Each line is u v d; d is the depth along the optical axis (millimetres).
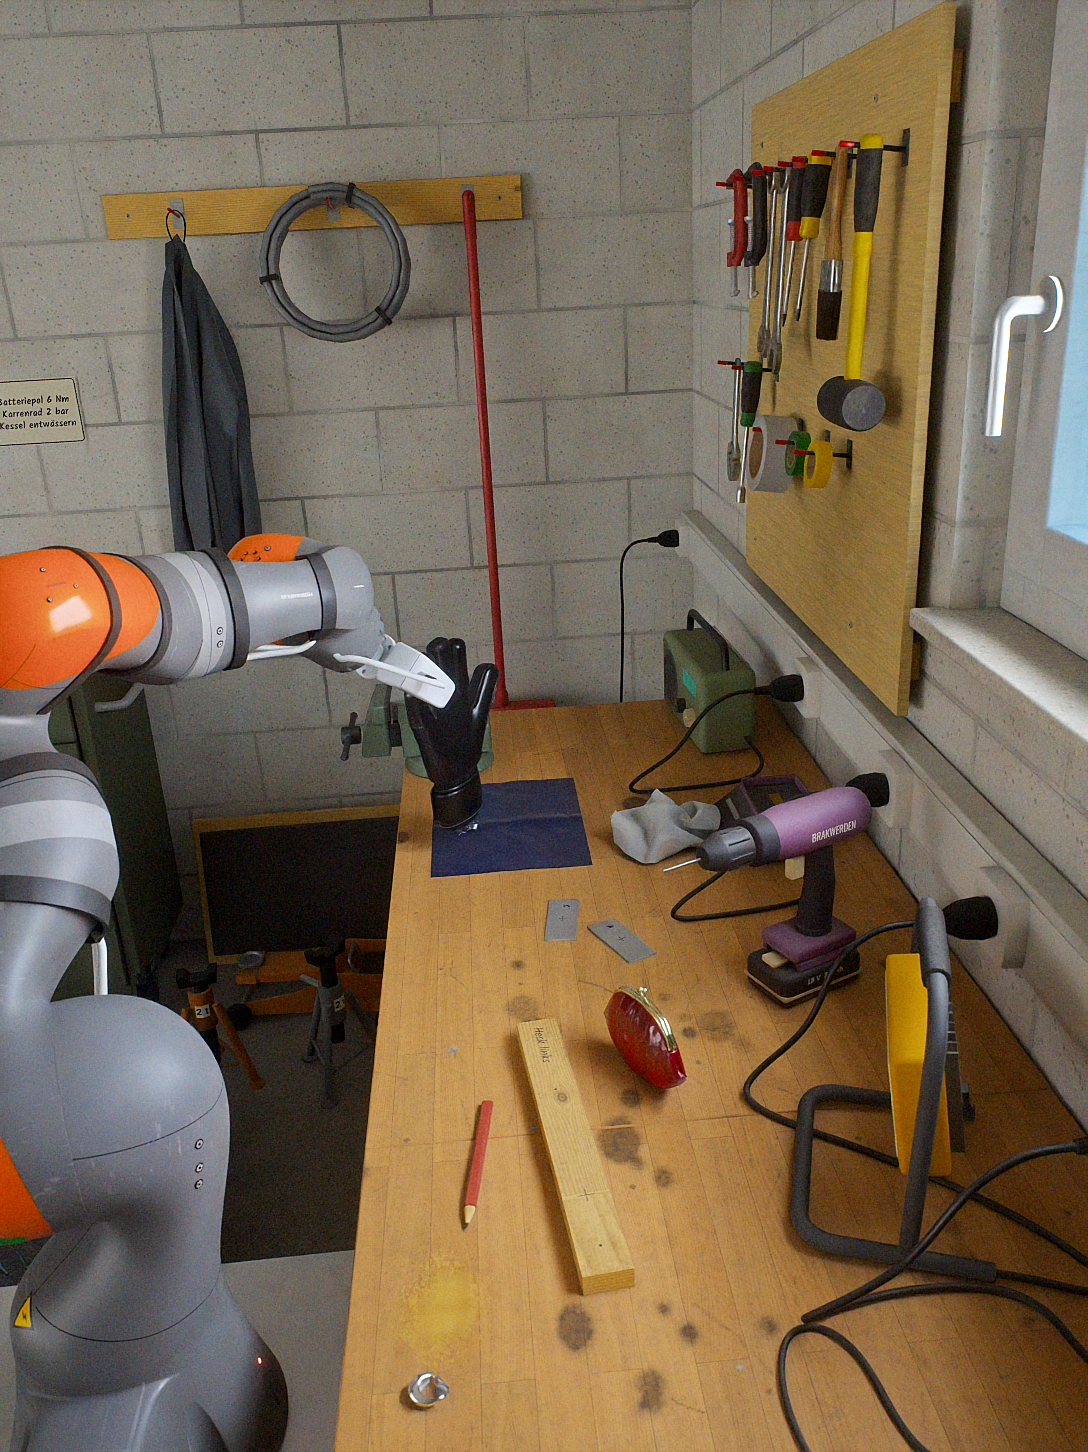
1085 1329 927
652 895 1591
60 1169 844
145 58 2501
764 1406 879
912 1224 965
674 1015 1337
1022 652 1225
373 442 2822
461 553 2935
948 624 1327
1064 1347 913
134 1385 929
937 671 1427
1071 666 1178
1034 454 1235
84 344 2698
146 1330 924
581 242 2693
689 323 2773
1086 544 1145
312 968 2880
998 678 1167
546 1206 1076
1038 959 1115
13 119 2525
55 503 2823
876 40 1381
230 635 1230
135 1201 887
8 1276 2022
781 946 1340
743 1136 1149
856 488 1569
